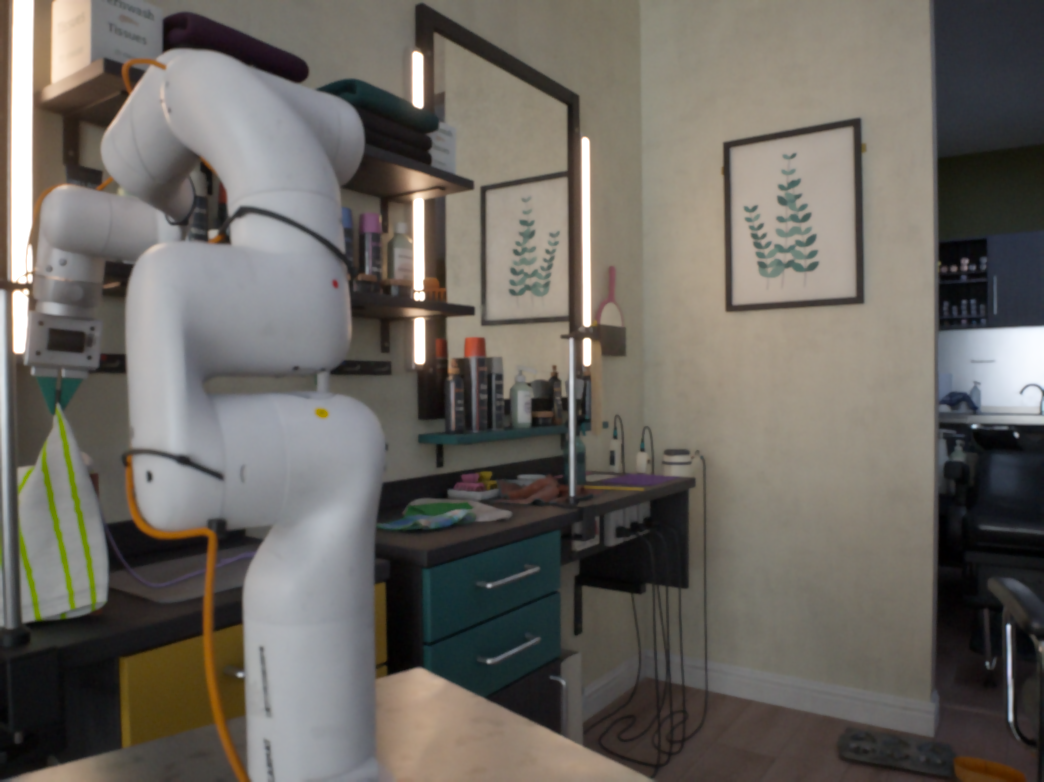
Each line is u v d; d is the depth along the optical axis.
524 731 0.710
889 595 2.481
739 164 2.722
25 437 1.168
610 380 2.737
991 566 3.266
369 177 1.612
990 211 5.374
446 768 0.641
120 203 0.876
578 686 1.812
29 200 1.139
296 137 0.574
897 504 2.464
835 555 2.575
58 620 0.931
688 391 2.858
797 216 2.614
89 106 1.158
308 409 0.544
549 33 2.400
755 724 2.528
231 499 0.501
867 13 2.479
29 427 1.173
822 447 2.593
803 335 2.621
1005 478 3.565
